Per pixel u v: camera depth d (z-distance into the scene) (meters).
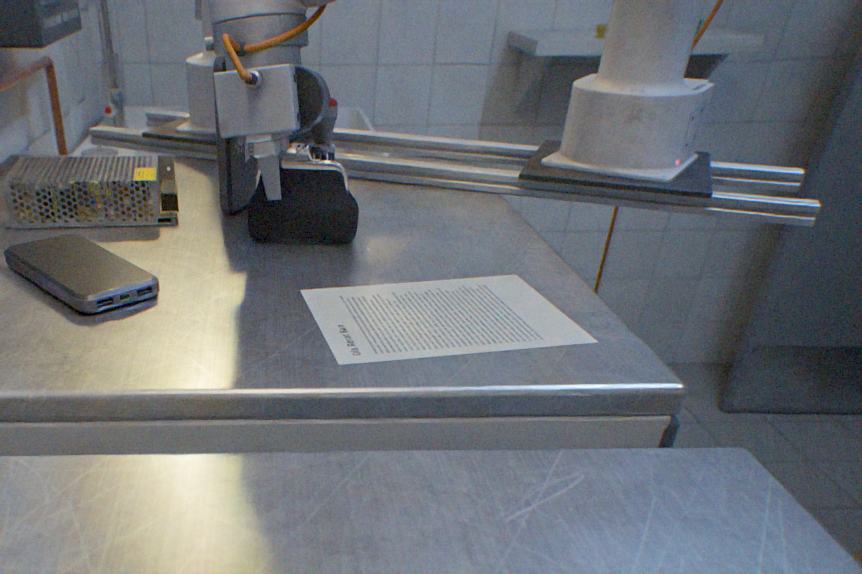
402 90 2.088
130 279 0.557
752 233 2.342
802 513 0.355
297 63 0.615
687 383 2.465
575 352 0.494
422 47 2.033
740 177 0.827
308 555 0.327
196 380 0.459
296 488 0.367
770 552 0.332
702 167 0.796
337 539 0.336
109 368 0.471
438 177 0.829
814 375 2.229
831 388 2.251
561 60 2.062
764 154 2.215
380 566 0.321
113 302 0.542
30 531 0.340
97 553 0.327
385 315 0.542
